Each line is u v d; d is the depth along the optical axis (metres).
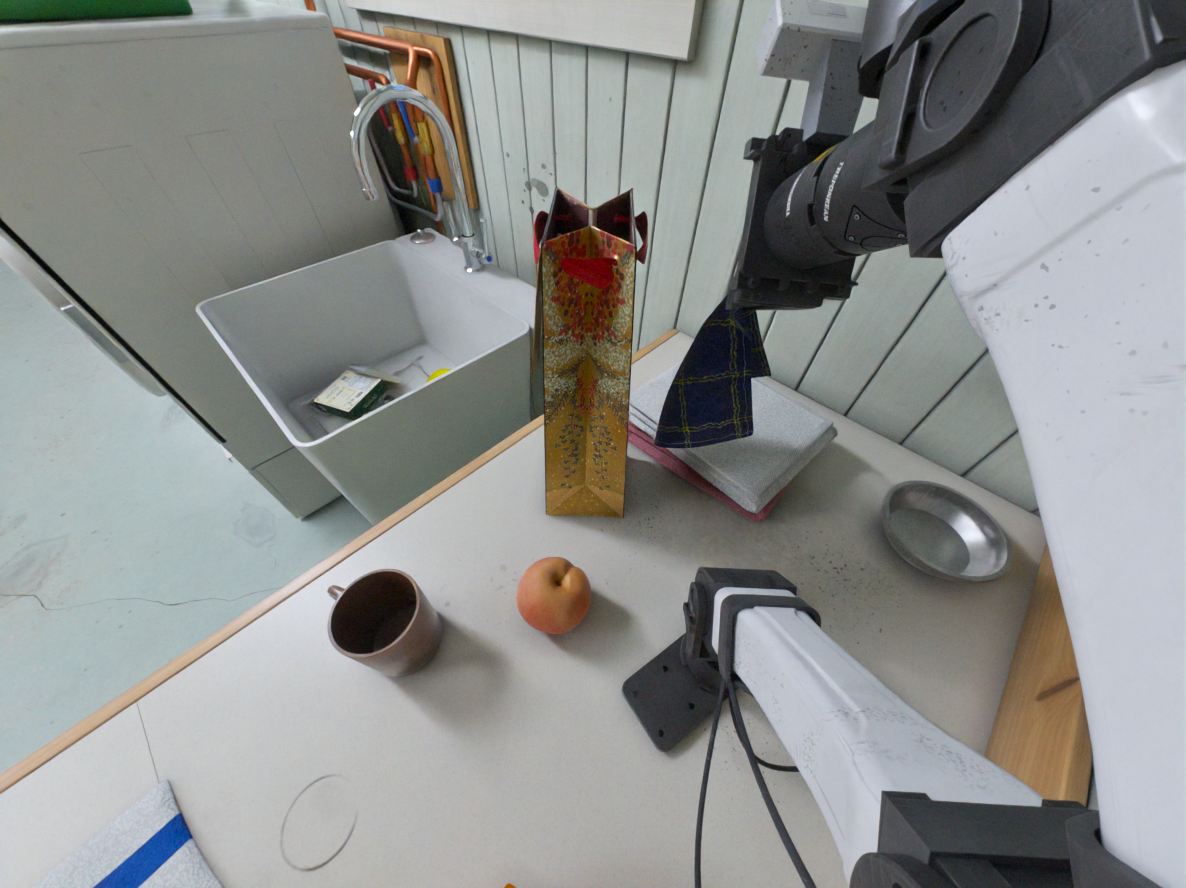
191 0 1.046
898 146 0.129
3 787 0.369
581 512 0.553
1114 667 0.087
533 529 0.542
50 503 1.591
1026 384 0.106
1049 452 0.101
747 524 0.552
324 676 0.429
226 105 0.852
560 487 0.517
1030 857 0.118
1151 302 0.082
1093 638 0.091
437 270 1.037
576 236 0.301
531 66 0.751
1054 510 0.099
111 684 1.204
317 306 1.081
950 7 0.134
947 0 0.131
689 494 0.581
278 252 1.047
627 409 0.398
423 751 0.390
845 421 0.678
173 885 0.329
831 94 0.233
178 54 0.775
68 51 0.694
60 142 0.737
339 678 0.428
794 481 0.598
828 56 0.227
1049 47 0.096
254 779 0.375
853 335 0.611
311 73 0.914
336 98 0.966
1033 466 0.105
